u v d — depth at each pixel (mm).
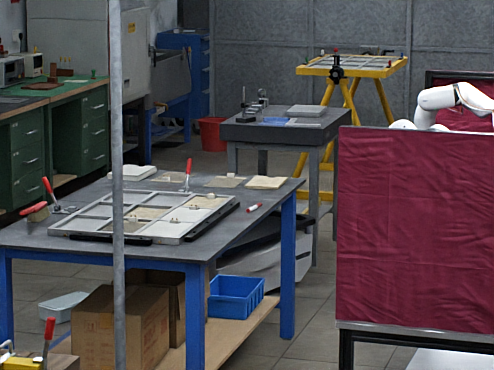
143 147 10976
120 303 4264
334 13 11865
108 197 6136
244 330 6226
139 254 5263
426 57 11720
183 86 11782
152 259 5240
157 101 11006
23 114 8749
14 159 8651
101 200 6056
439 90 5366
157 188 6441
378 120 11947
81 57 10175
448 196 4433
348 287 4599
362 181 4515
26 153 8816
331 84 9672
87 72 10186
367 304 4596
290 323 6749
